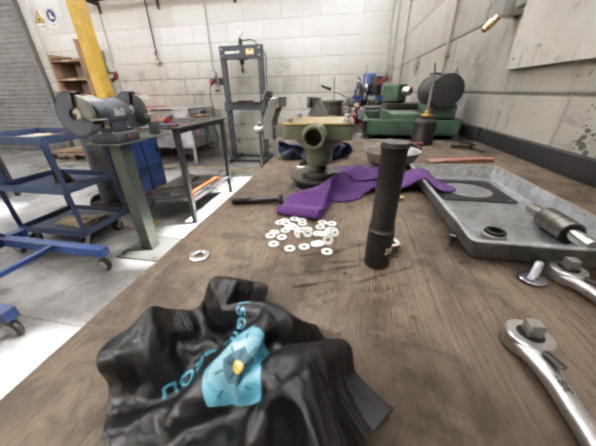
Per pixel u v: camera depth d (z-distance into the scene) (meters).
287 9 3.736
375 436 0.152
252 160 4.346
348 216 0.420
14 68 4.941
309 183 0.508
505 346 0.204
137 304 0.252
